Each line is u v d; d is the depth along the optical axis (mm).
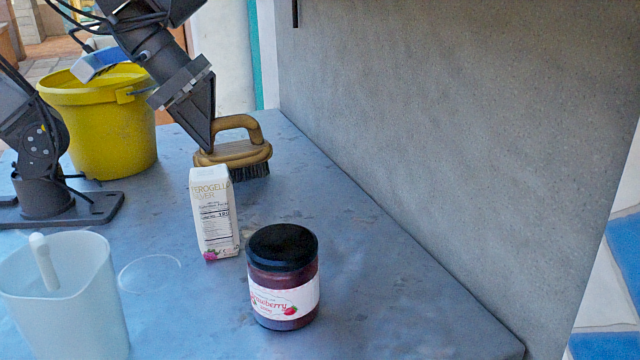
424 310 434
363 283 471
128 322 426
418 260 503
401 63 502
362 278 478
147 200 634
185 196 643
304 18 745
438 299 446
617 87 276
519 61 346
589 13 284
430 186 496
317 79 745
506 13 348
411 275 480
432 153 480
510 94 362
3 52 4623
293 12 751
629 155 263
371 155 615
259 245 398
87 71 563
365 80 589
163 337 409
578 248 328
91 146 654
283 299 393
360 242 535
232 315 433
